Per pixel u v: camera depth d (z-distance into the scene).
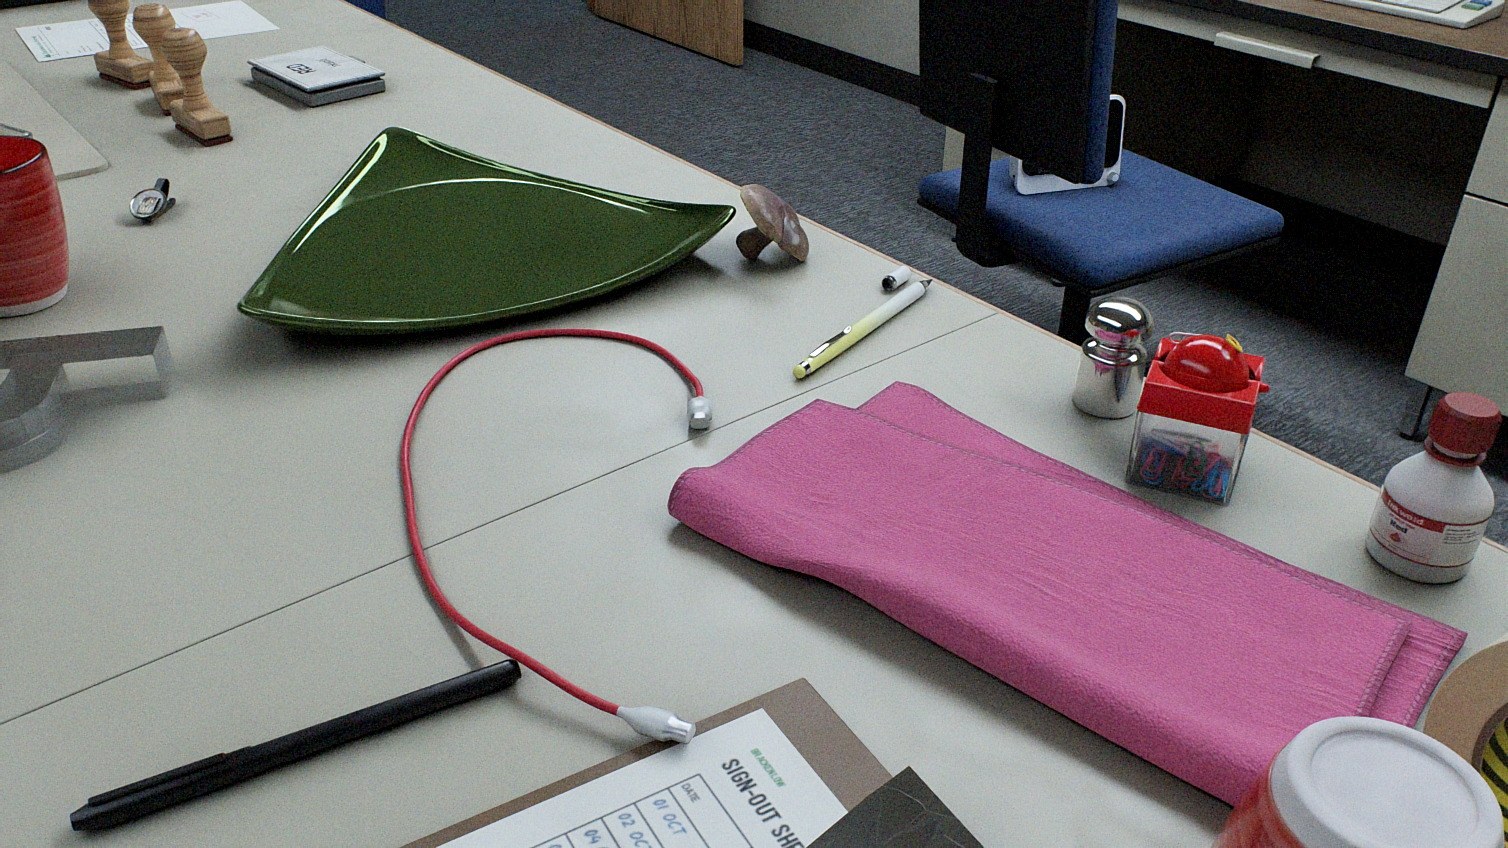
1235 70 3.017
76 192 0.849
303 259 0.735
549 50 4.663
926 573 0.482
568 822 0.392
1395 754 0.312
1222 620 0.467
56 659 0.457
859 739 0.424
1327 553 0.519
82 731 0.427
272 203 0.835
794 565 0.489
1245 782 0.392
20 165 0.654
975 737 0.429
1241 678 0.441
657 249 0.746
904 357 0.660
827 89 4.276
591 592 0.493
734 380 0.637
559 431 0.594
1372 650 0.451
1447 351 2.224
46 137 0.931
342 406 0.612
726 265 0.757
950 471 0.548
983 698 0.445
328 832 0.392
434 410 0.610
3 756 0.417
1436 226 2.928
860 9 4.187
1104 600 0.476
